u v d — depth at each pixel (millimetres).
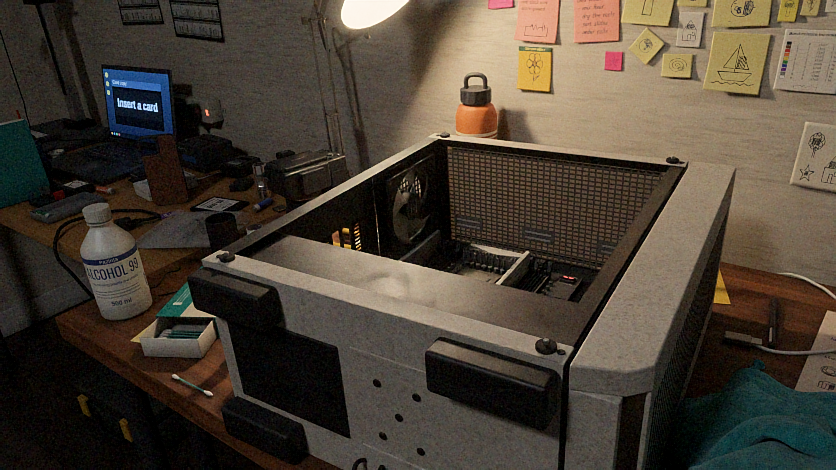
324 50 1286
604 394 417
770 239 897
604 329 447
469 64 1088
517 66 1034
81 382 1761
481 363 427
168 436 1671
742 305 825
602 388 414
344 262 591
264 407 642
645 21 877
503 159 890
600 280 514
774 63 809
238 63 1471
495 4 1008
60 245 1175
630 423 612
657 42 883
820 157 817
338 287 527
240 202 1271
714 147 894
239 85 1501
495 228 946
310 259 601
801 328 771
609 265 536
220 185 1394
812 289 850
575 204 858
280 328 565
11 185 1350
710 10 830
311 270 580
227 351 635
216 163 1489
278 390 608
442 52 1113
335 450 603
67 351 2155
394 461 559
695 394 675
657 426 483
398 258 855
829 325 759
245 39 1423
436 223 932
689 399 616
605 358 417
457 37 1082
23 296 2292
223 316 565
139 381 796
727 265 924
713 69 852
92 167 1528
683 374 601
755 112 845
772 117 835
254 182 1398
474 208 951
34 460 1688
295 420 620
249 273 560
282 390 604
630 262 550
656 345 426
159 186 1284
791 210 865
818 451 444
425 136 1212
